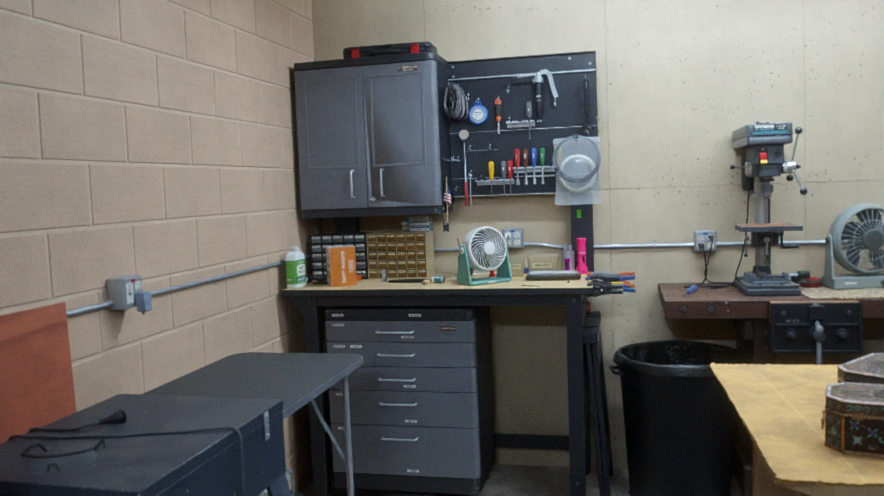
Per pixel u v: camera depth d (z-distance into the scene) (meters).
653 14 3.779
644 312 3.910
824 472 1.461
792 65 3.652
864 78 3.584
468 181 3.980
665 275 3.871
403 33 4.074
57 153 2.241
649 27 3.788
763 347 3.237
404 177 3.754
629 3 3.800
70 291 2.284
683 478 3.361
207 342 3.049
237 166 3.328
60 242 2.247
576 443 3.425
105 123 2.459
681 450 3.345
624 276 3.507
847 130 3.621
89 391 2.356
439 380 3.546
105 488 1.434
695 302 3.252
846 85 3.605
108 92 2.475
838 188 3.651
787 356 3.769
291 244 3.854
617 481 3.839
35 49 2.157
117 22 2.524
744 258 3.777
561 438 3.961
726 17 3.702
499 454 4.147
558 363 4.033
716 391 3.317
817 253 3.698
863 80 3.586
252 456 1.862
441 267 4.134
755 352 3.250
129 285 2.462
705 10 3.722
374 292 3.550
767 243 3.395
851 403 1.541
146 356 2.650
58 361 2.188
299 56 3.994
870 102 3.587
